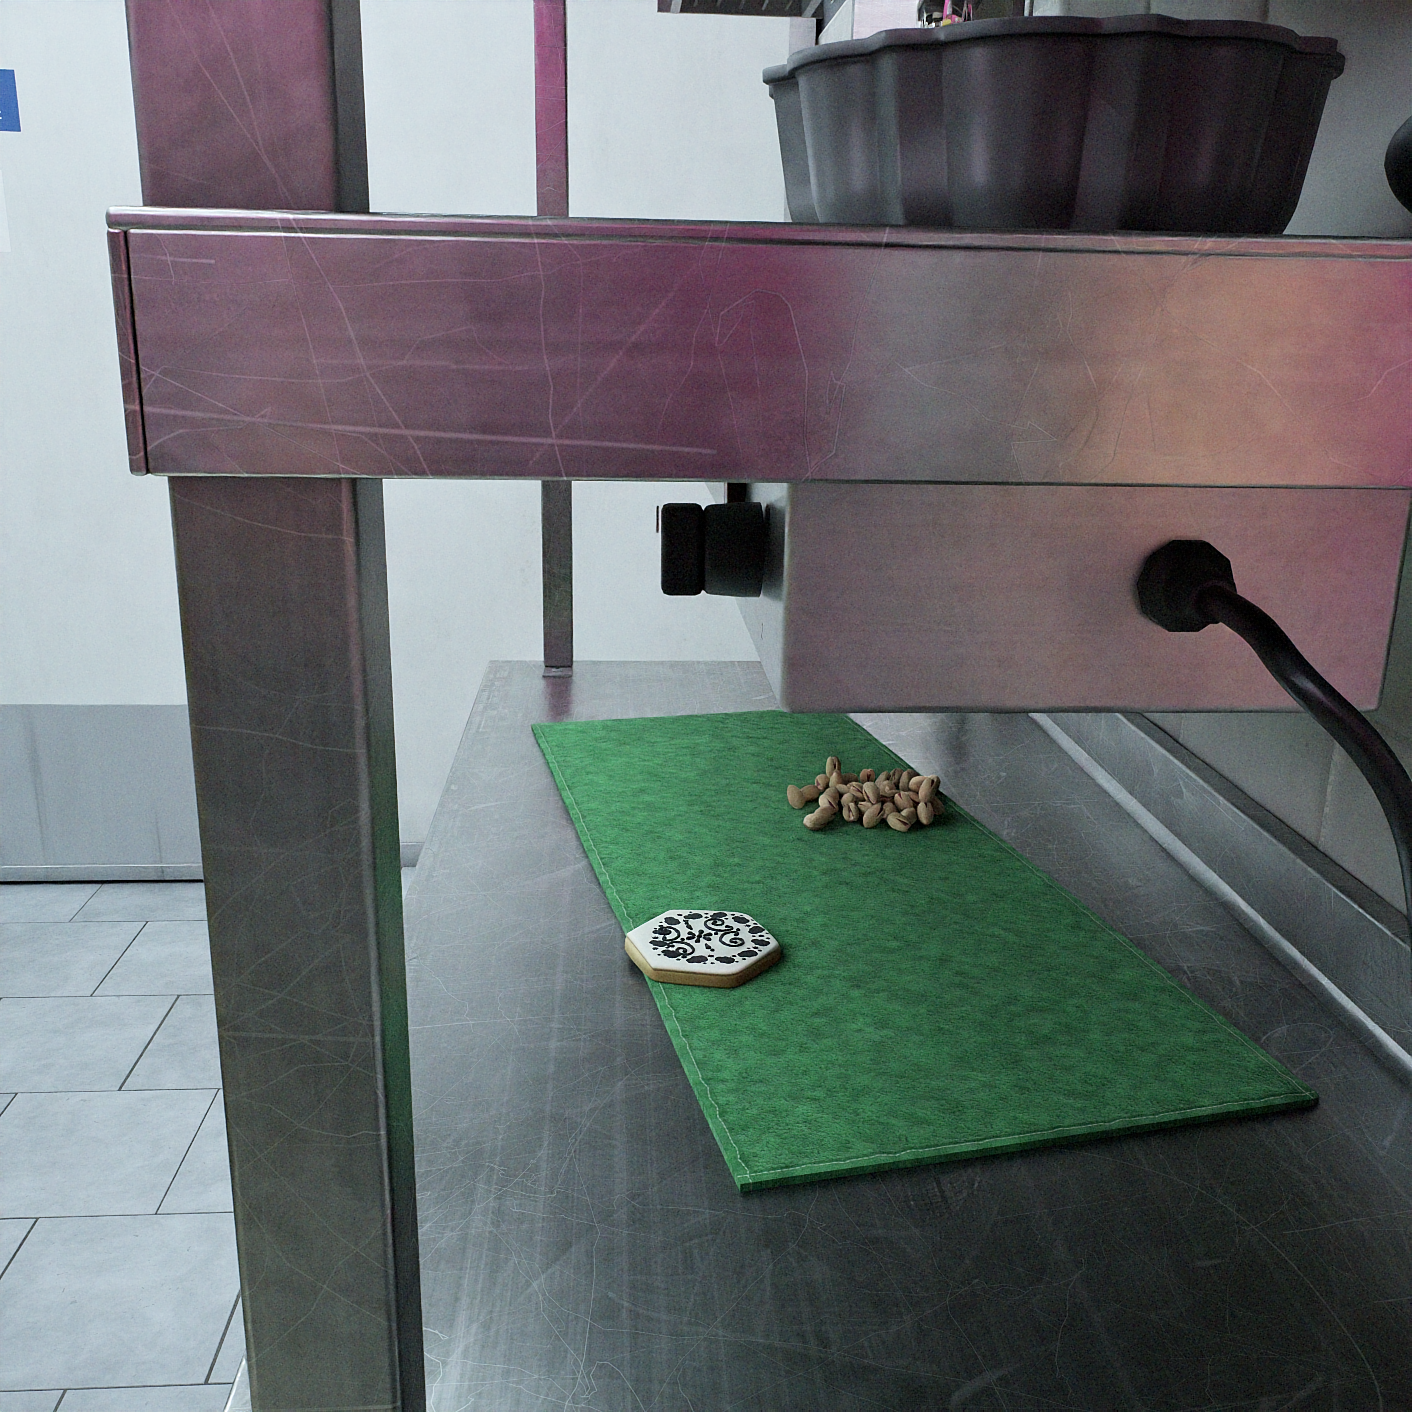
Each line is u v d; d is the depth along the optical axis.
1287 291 0.217
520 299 0.210
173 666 2.929
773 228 0.209
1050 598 0.322
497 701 1.287
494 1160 0.594
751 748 1.150
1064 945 0.799
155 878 3.057
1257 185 0.581
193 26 0.200
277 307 0.207
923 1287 0.521
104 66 2.603
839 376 0.216
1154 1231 0.556
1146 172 0.550
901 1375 0.478
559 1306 0.508
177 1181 2.029
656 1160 0.596
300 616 0.225
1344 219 0.780
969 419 0.219
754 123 2.794
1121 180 0.547
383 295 0.208
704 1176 0.586
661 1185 0.579
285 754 0.231
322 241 0.205
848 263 0.211
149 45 0.200
